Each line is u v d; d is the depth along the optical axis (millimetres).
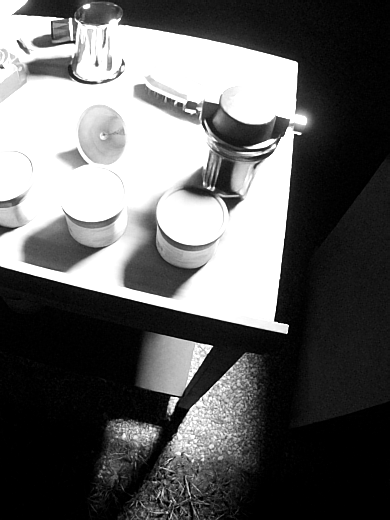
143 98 800
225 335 585
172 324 587
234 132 567
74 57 779
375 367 900
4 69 737
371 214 1134
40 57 834
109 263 641
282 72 883
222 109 561
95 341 1265
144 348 1272
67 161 716
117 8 732
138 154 737
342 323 1172
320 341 1316
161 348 1278
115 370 1233
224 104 563
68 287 545
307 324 1494
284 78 874
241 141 574
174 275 644
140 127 765
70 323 1280
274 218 708
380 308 954
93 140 712
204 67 859
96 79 800
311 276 1589
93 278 628
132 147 743
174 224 589
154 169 726
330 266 1396
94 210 586
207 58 876
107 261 642
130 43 877
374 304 993
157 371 1246
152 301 538
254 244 682
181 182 720
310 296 1543
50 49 849
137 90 809
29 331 1253
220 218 601
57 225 660
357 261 1168
